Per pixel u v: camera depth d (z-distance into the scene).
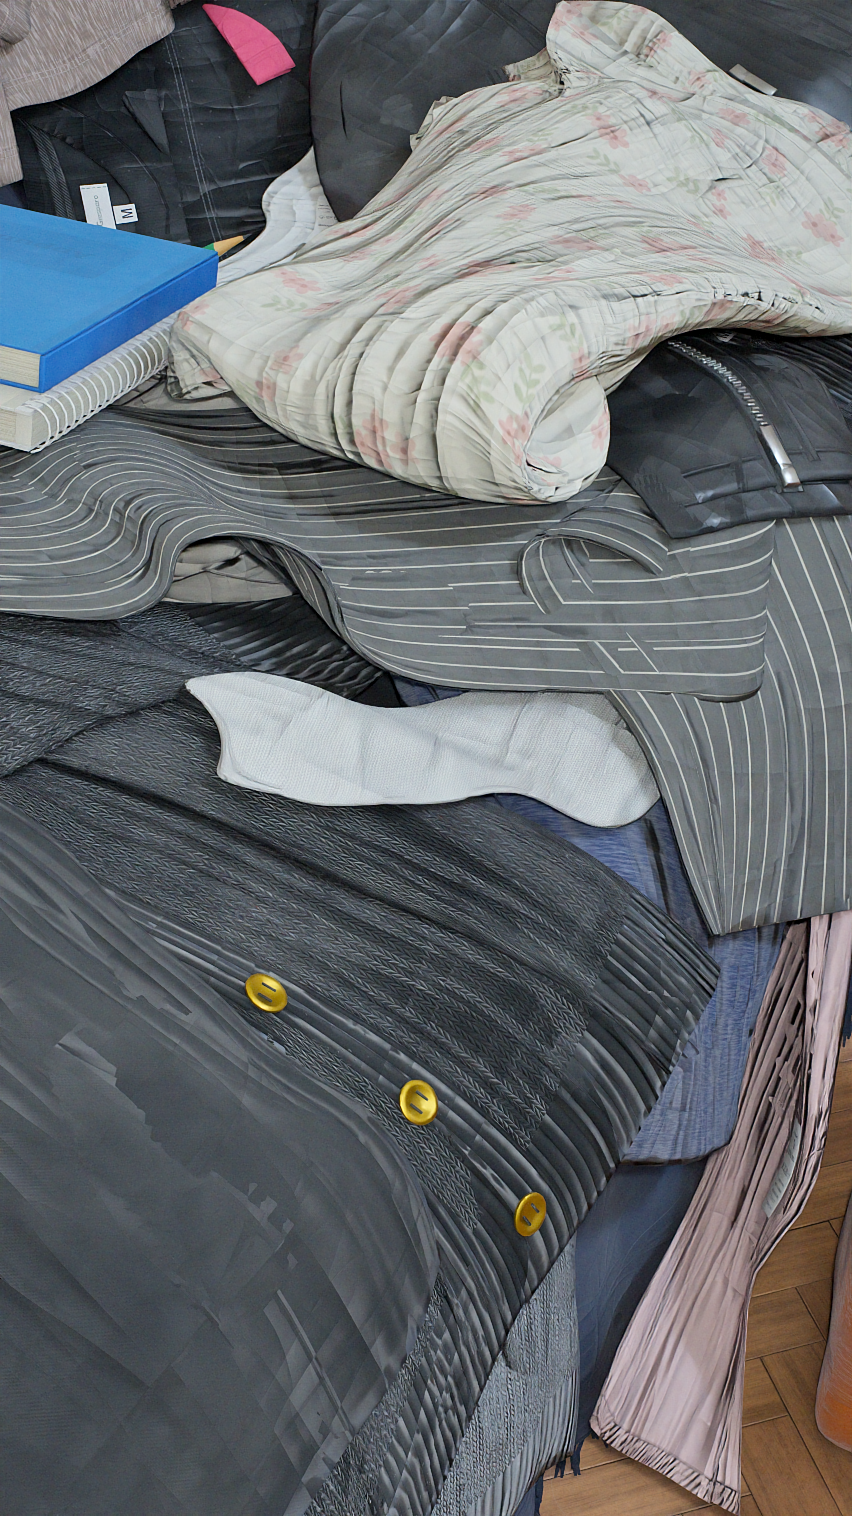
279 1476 0.587
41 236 1.080
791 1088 1.004
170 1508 0.559
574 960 0.780
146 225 1.262
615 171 1.062
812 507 0.970
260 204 1.278
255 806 0.761
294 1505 0.590
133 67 1.273
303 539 0.928
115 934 0.659
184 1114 0.602
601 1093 0.774
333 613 0.848
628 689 0.868
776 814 0.918
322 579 0.852
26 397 0.922
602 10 1.219
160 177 1.271
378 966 0.742
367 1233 0.628
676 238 1.003
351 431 0.926
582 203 1.013
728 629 0.912
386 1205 0.644
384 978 0.740
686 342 1.042
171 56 1.283
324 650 0.882
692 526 0.940
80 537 0.859
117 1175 0.581
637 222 1.007
